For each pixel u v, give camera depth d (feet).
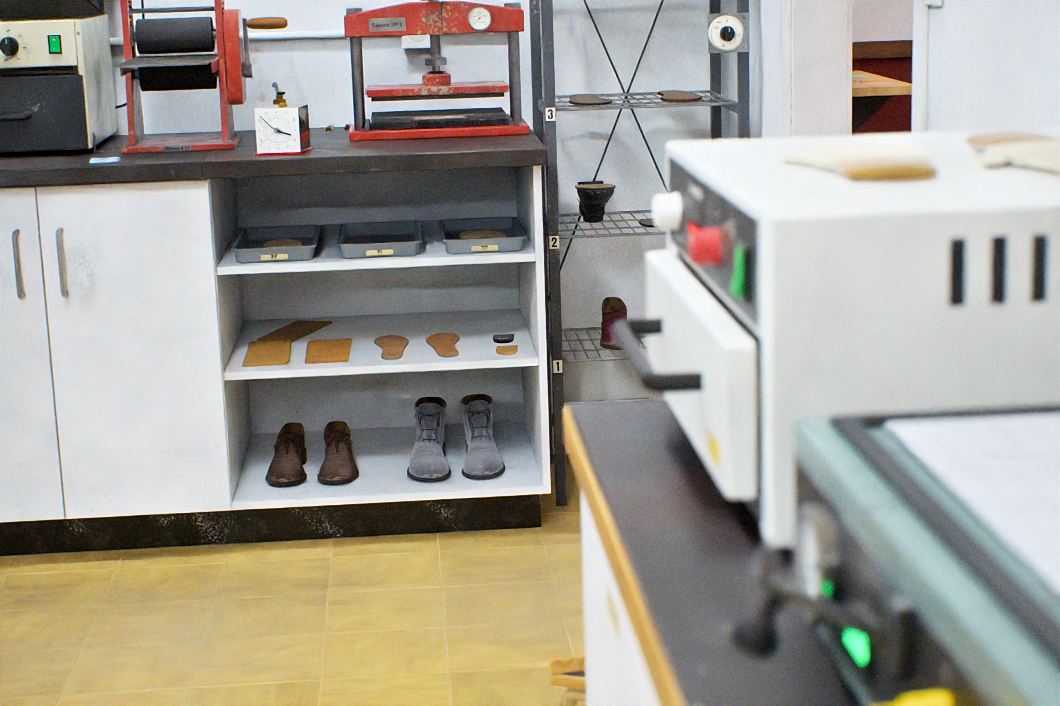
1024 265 4.349
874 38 15.567
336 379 15.672
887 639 3.150
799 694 3.712
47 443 13.501
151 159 13.262
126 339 13.382
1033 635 2.716
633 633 4.414
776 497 4.424
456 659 11.634
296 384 15.654
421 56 15.302
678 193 5.590
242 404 14.994
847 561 3.557
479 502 14.131
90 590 13.114
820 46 13.020
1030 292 4.360
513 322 15.081
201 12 15.086
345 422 15.759
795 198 4.524
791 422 4.386
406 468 14.530
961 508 3.368
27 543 13.920
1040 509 3.278
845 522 3.558
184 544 14.019
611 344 14.779
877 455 3.653
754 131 14.538
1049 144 5.145
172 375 13.466
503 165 13.195
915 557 3.123
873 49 15.547
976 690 2.767
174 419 13.537
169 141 14.040
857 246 4.307
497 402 15.827
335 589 12.980
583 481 5.524
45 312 13.296
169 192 13.179
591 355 15.965
